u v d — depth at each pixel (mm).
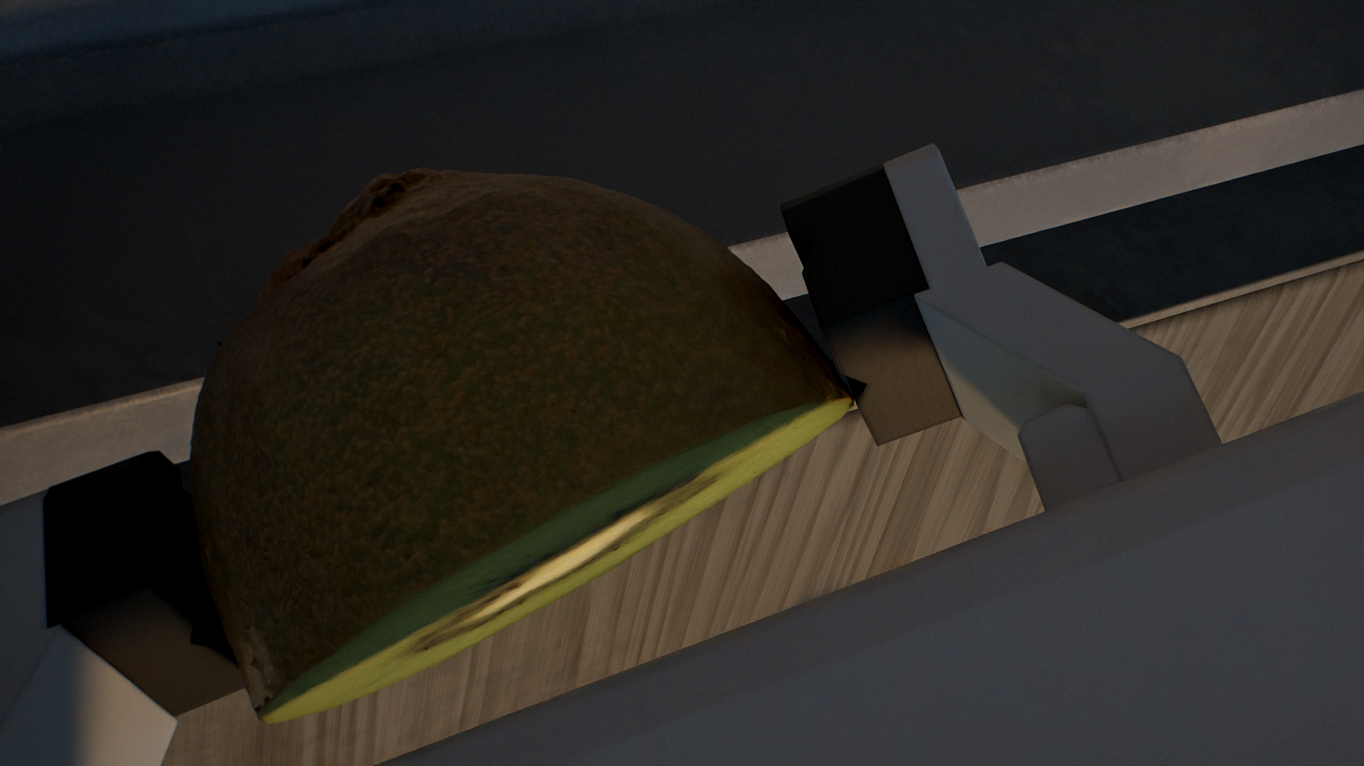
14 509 178
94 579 171
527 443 152
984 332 161
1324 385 536
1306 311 497
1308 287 488
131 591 169
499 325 155
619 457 153
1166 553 136
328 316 158
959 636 136
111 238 256
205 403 168
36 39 263
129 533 173
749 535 425
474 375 154
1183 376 153
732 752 136
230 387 165
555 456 152
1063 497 150
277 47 283
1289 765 126
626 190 286
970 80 324
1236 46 350
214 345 249
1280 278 481
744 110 305
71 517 175
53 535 175
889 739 134
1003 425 173
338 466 154
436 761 142
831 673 137
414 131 284
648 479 158
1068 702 132
